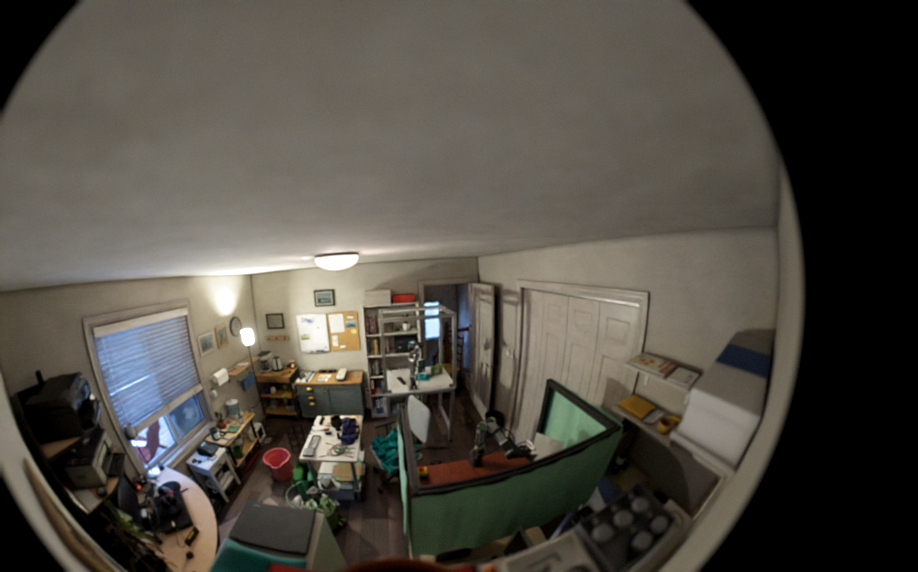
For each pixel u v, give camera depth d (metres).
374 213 0.606
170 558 0.390
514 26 0.070
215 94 0.115
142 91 0.071
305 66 0.115
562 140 0.203
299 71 0.119
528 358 2.300
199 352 2.226
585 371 1.396
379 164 0.311
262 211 0.464
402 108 0.182
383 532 1.451
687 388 0.390
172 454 1.428
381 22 0.082
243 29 0.066
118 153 0.117
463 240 1.339
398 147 0.262
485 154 0.275
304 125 0.194
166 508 0.742
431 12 0.072
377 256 2.368
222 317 2.776
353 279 3.631
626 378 0.966
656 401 0.663
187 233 0.503
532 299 2.216
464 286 6.558
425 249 1.874
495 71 0.120
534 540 0.909
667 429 0.450
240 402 2.874
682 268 0.556
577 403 1.016
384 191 0.434
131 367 1.247
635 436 0.750
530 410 2.165
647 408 0.668
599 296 1.244
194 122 0.137
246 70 0.103
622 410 0.790
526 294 2.331
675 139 0.095
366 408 3.809
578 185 0.342
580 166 0.261
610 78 0.079
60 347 0.552
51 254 0.210
